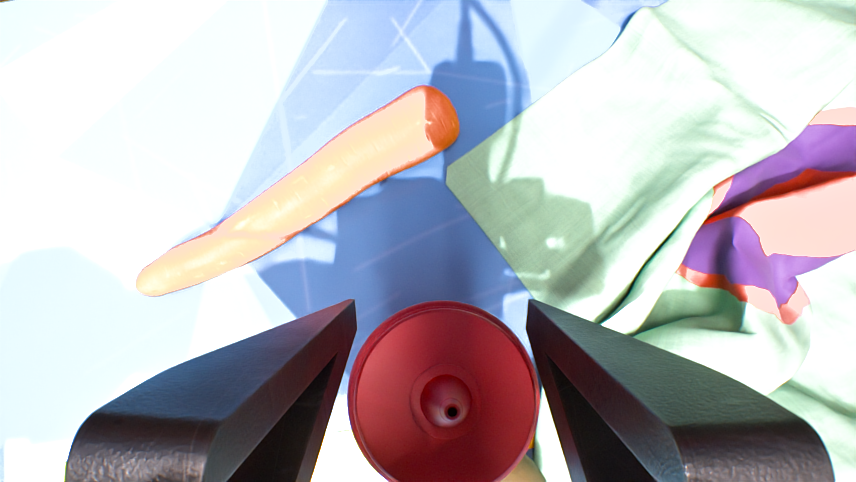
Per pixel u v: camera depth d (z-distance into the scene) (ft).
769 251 0.883
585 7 1.126
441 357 0.424
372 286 1.006
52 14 1.141
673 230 0.920
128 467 0.228
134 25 1.132
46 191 1.055
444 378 0.398
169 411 0.247
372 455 0.409
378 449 0.410
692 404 0.253
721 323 0.857
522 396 0.418
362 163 0.942
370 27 1.123
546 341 0.415
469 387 0.408
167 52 1.117
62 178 1.061
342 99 1.089
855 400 0.924
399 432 0.412
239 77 1.103
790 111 1.020
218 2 1.141
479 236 1.024
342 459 0.940
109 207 1.046
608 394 0.297
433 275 1.009
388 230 1.029
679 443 0.225
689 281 0.964
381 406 0.417
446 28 1.120
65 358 0.985
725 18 1.070
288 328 0.379
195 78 1.104
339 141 0.948
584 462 0.349
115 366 0.981
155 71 1.108
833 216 0.854
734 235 0.852
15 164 1.069
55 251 1.029
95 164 1.066
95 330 0.995
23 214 1.046
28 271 1.021
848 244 0.866
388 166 0.963
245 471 0.349
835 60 0.975
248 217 0.939
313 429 0.374
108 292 1.010
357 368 0.472
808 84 0.998
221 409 0.251
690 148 0.945
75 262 1.024
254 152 1.067
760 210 0.862
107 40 1.126
